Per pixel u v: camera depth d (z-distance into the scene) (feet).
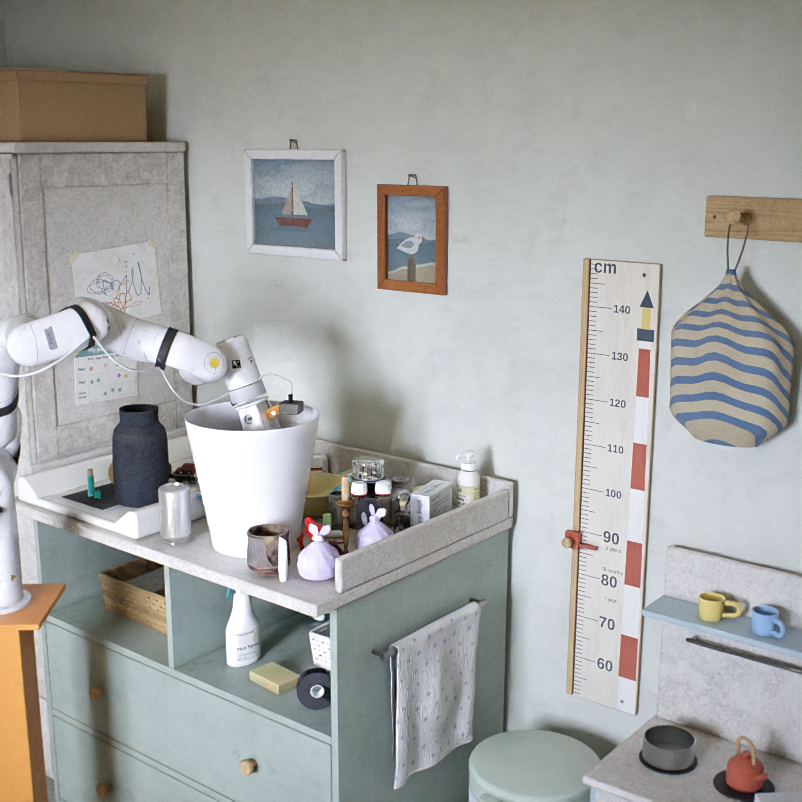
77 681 9.162
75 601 9.533
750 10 6.903
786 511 7.318
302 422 8.116
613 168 7.665
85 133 9.491
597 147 7.711
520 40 7.936
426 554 7.767
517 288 8.310
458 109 8.359
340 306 9.419
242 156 9.828
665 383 7.700
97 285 9.641
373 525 7.660
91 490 8.757
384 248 8.947
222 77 9.816
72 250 9.402
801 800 4.990
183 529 7.926
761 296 7.178
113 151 9.538
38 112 9.138
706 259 7.364
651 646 8.122
